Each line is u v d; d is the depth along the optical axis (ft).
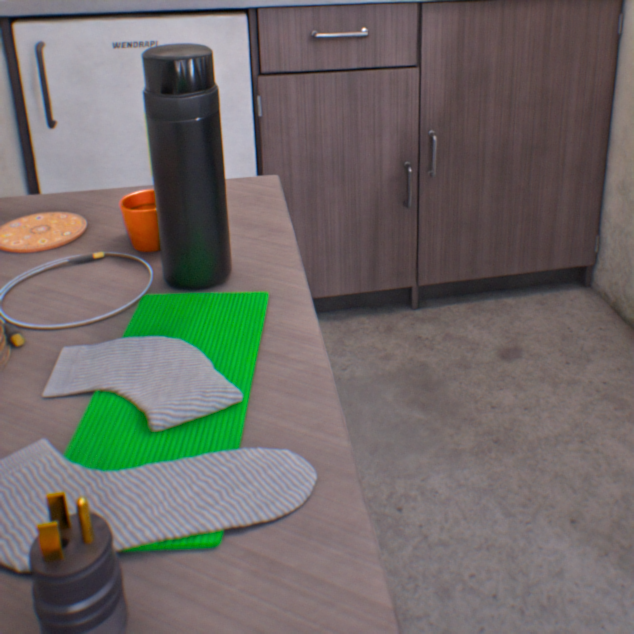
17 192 5.440
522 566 4.332
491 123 6.420
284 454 1.765
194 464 1.718
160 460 1.747
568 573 4.288
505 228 6.801
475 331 6.595
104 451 1.775
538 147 6.603
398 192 6.433
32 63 5.416
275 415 1.913
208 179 2.377
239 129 5.929
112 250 2.767
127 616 1.373
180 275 2.457
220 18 5.616
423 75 6.134
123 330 2.274
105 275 2.591
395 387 5.864
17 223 2.944
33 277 2.578
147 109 2.303
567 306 6.984
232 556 1.513
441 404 5.666
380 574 1.474
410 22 5.961
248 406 1.945
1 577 1.467
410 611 4.064
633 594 4.162
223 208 2.465
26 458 1.751
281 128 6.005
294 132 6.041
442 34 6.056
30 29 5.338
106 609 1.295
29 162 5.699
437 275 6.799
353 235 6.470
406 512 4.702
